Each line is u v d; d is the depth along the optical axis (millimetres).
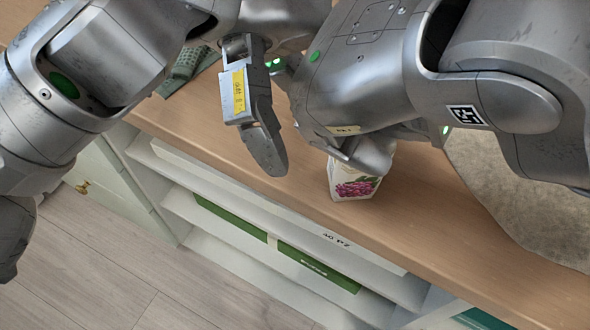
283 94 455
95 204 1352
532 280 368
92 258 1271
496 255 378
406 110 192
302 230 678
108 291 1227
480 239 384
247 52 275
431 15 163
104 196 1096
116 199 1033
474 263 374
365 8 212
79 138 209
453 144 418
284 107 447
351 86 194
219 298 1226
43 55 216
